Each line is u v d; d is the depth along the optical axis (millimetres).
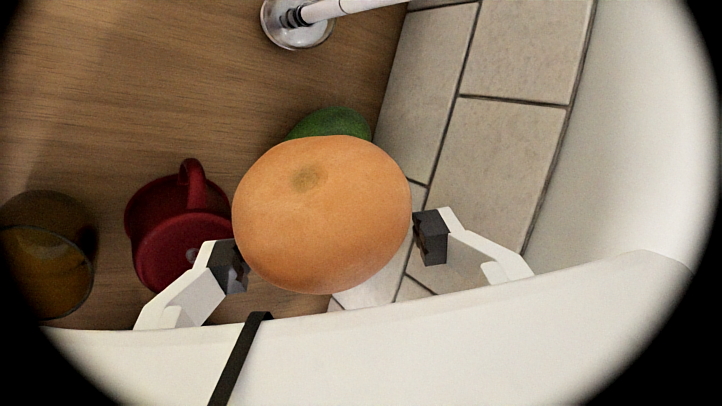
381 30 351
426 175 308
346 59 336
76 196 228
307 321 77
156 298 95
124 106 235
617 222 189
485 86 270
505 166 248
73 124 217
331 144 111
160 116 251
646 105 183
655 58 179
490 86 266
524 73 244
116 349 70
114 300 261
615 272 75
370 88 362
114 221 249
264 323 77
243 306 339
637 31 188
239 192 109
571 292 73
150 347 71
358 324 74
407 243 317
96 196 237
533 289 76
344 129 279
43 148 209
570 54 216
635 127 187
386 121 363
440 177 296
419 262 302
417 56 337
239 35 270
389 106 362
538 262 225
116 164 241
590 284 74
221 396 57
